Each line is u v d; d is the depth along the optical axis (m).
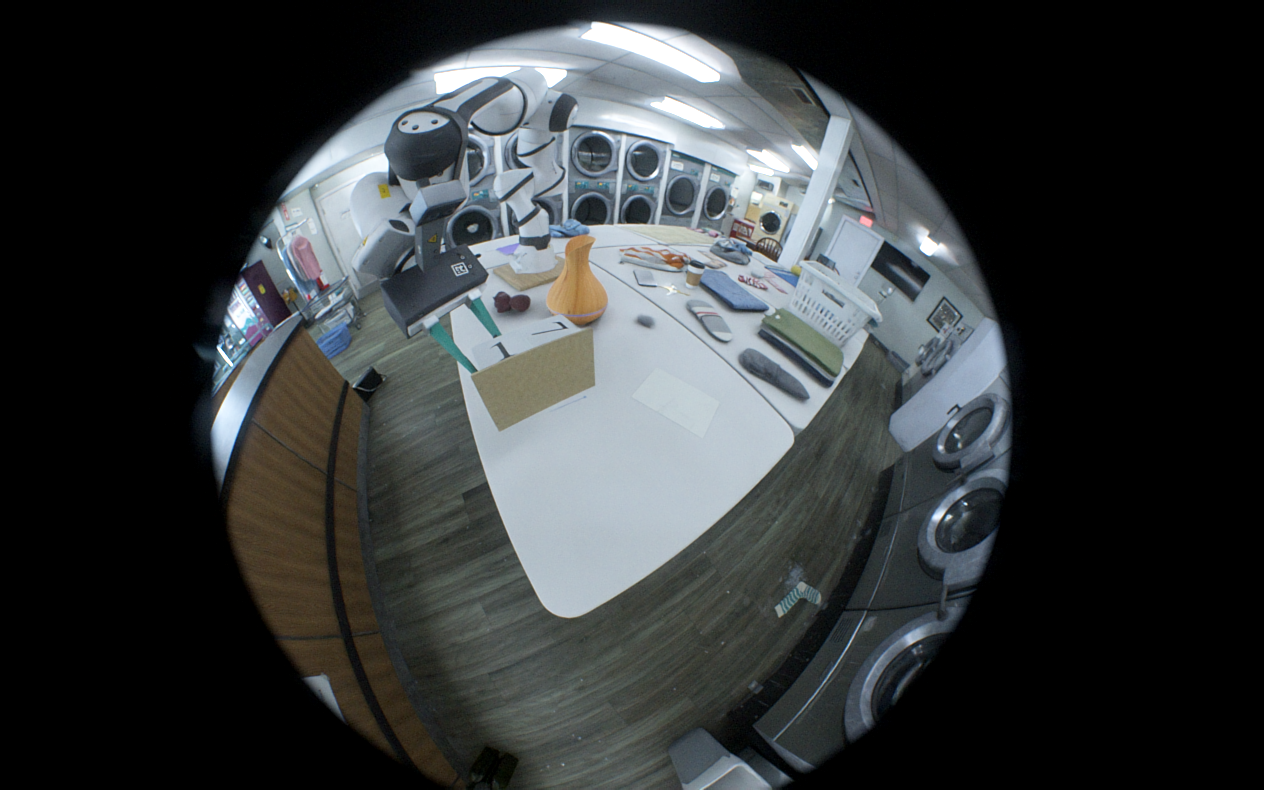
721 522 1.152
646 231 1.389
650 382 0.499
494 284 0.748
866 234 2.375
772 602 0.892
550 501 0.345
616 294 0.726
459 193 0.128
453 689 0.546
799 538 1.092
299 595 0.270
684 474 0.387
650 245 1.165
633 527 0.332
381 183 0.125
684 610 0.894
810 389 0.557
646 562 0.304
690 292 0.800
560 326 0.281
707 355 0.577
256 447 0.293
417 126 0.075
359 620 0.486
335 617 0.376
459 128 0.104
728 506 0.358
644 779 0.337
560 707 0.590
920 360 1.656
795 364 0.617
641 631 0.835
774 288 1.038
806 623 0.796
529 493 0.348
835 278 0.808
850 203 1.988
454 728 0.408
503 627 0.786
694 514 0.348
